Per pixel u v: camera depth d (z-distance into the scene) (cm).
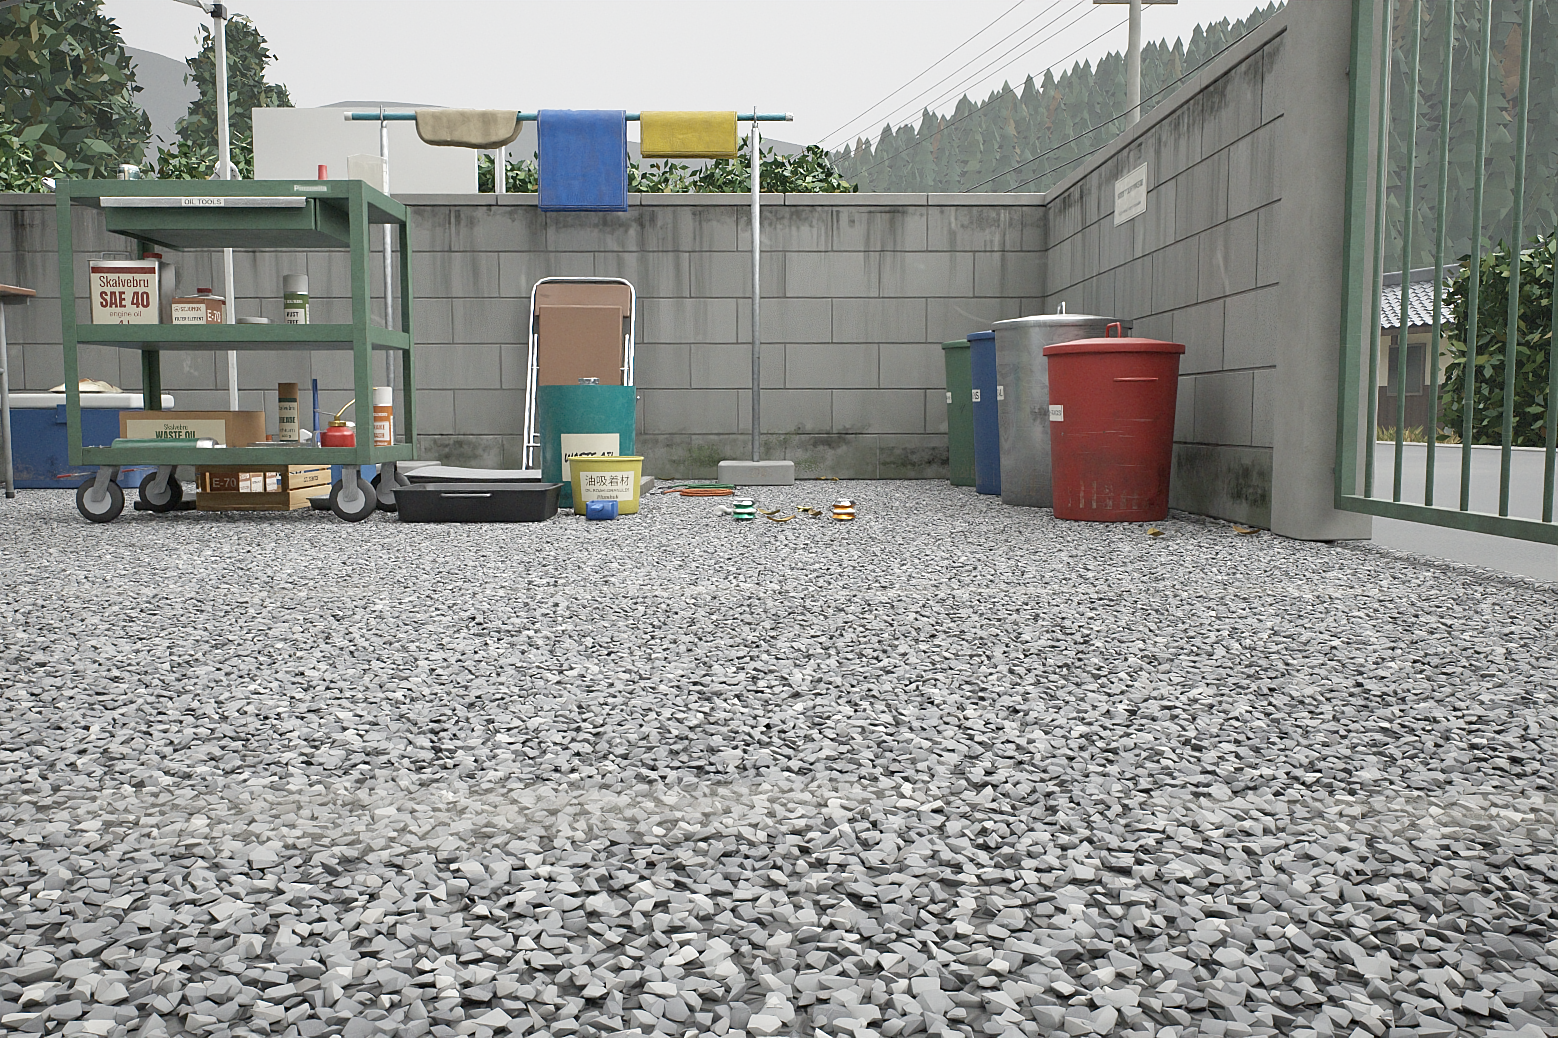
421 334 517.4
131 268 313.9
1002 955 63.2
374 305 516.1
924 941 65.1
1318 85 258.8
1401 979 60.8
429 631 159.4
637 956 63.5
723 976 61.4
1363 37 253.8
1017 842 79.3
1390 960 62.4
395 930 67.3
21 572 219.5
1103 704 116.8
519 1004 57.9
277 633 157.6
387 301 486.9
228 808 87.9
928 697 121.6
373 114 481.0
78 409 309.1
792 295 518.1
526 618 169.2
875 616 170.9
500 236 514.4
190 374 517.5
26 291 409.8
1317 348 263.4
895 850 78.3
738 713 114.3
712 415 521.8
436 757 99.7
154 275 314.5
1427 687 124.6
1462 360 1281.5
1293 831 82.4
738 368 520.3
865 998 59.4
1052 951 63.5
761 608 176.4
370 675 130.6
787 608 175.4
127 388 517.6
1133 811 86.6
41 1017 56.3
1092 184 443.9
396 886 72.9
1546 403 1170.9
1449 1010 56.8
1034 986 59.7
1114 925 66.9
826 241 516.4
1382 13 257.7
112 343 314.3
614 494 337.7
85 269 513.3
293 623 164.0
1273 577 209.3
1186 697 120.8
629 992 60.0
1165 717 113.3
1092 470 314.3
